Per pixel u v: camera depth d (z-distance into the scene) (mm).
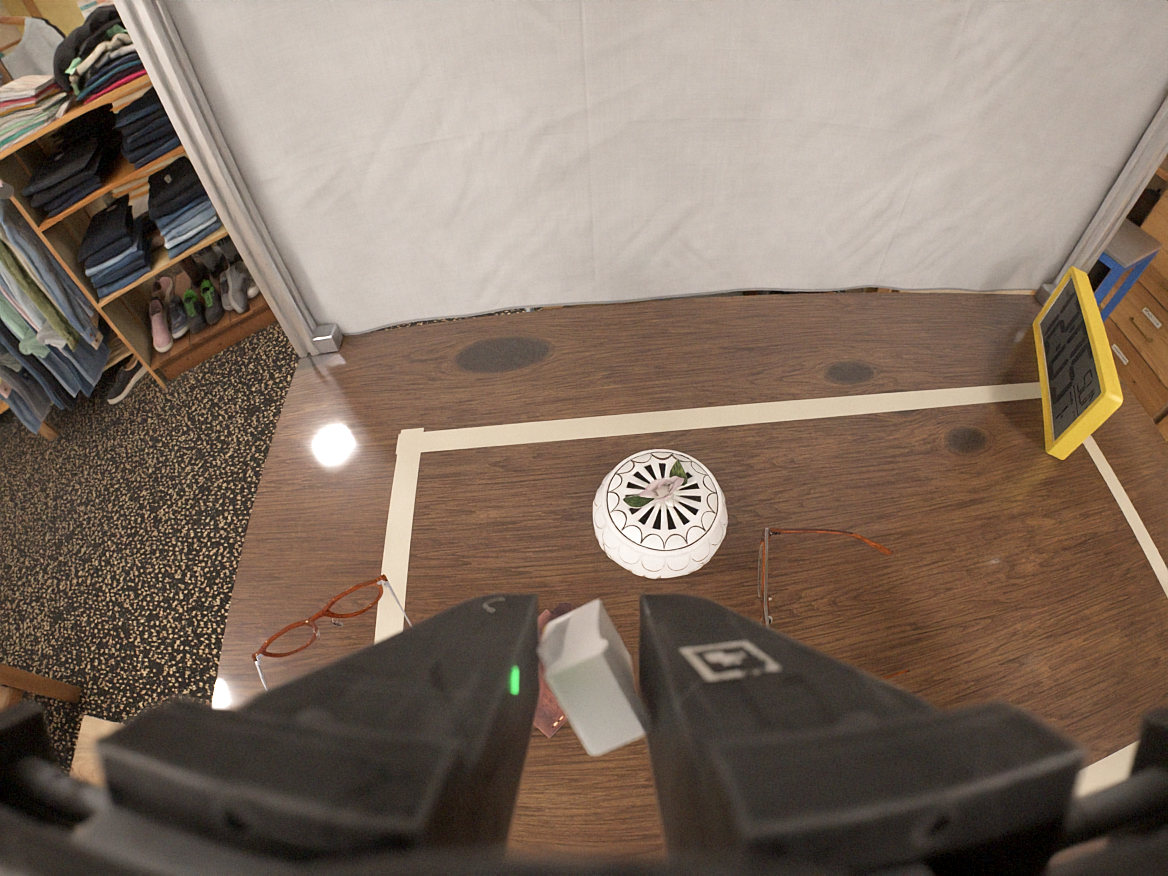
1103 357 398
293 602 425
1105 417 385
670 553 386
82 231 1501
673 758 59
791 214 545
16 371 1437
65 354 1550
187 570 1391
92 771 796
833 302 624
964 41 358
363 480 502
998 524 422
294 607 422
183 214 1556
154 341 1832
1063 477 443
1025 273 611
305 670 387
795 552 430
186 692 1154
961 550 412
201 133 364
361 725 53
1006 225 536
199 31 311
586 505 473
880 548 413
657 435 514
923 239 565
